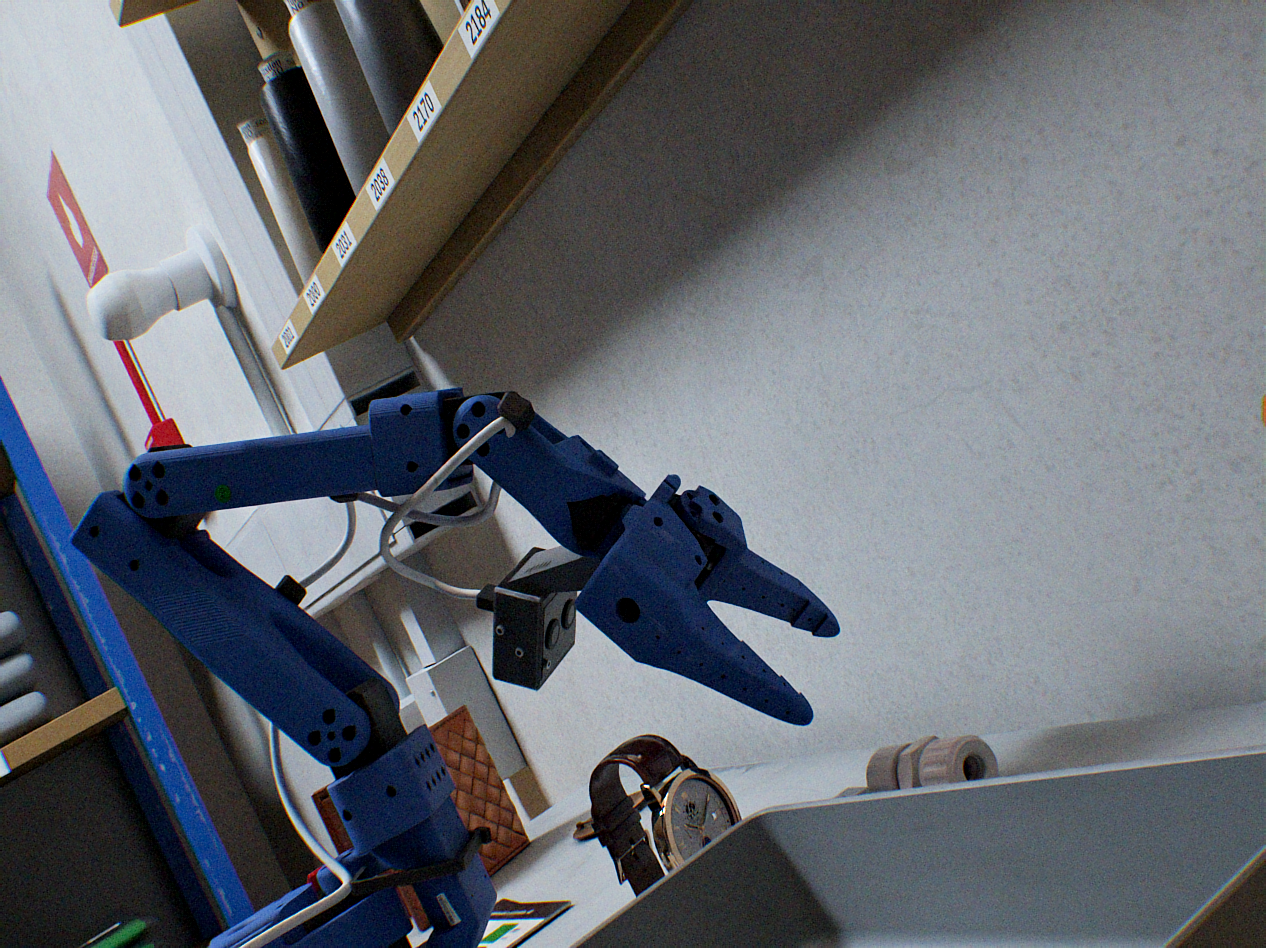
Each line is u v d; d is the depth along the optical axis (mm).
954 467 666
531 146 840
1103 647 632
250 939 607
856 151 638
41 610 2534
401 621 1449
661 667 593
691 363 817
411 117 741
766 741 918
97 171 1747
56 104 1785
